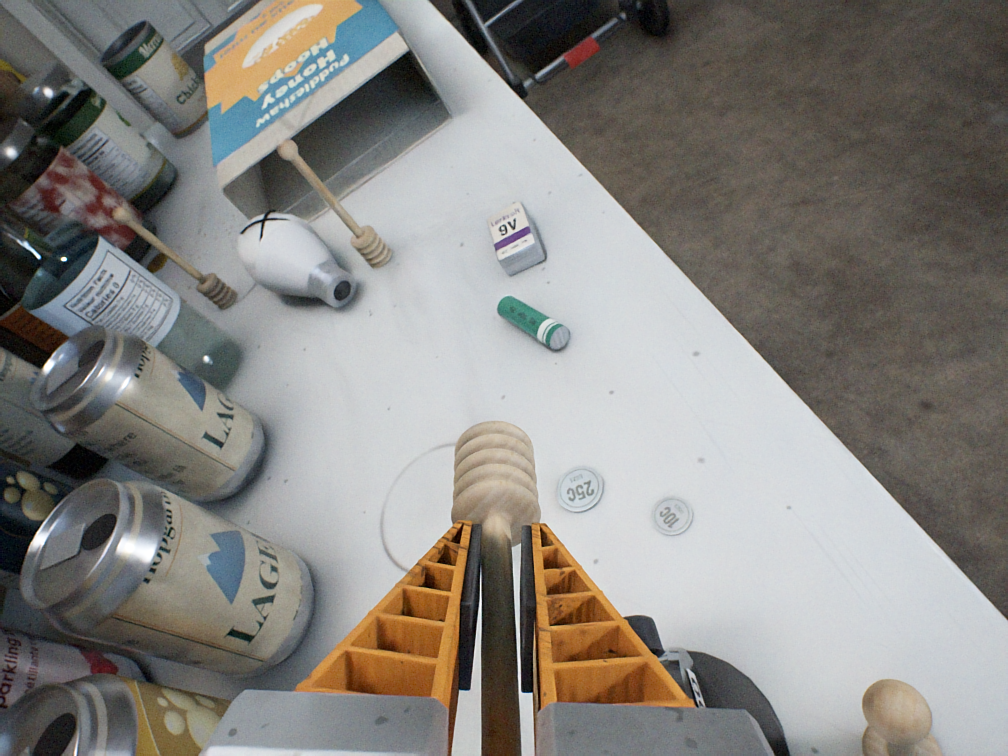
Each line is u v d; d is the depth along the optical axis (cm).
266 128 54.3
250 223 49.0
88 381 33.9
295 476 41.0
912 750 16.6
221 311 55.9
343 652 9.0
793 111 162.8
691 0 207.5
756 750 7.0
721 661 24.6
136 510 27.0
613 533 29.6
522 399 36.0
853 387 120.2
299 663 33.5
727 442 29.4
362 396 42.1
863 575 24.3
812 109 160.3
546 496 32.1
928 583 23.3
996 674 21.2
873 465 111.7
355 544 36.0
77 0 218.7
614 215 40.3
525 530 13.5
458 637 10.6
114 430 35.2
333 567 35.8
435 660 8.9
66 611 25.6
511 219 41.9
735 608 25.7
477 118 53.5
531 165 46.8
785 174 153.5
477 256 44.2
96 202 64.3
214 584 28.8
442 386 39.3
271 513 40.2
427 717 7.3
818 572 25.0
